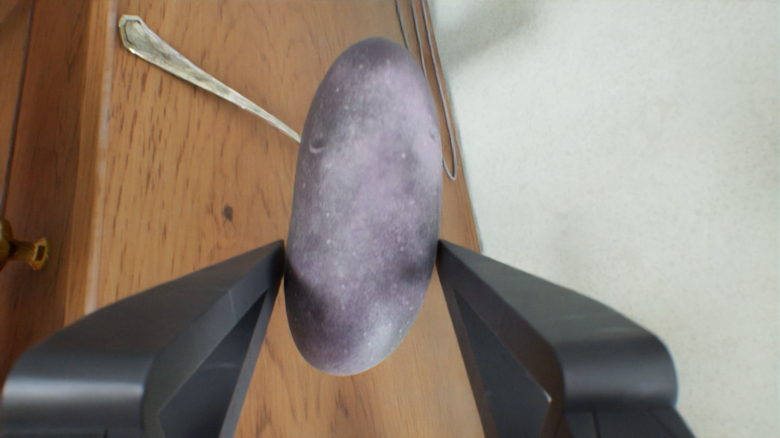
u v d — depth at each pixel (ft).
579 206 1.736
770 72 1.484
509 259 1.849
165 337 0.245
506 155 1.946
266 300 0.412
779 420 1.309
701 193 1.524
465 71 2.148
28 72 1.162
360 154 0.395
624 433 0.229
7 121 1.159
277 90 1.101
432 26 2.231
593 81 1.801
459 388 1.384
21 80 1.179
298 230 0.413
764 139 1.458
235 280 0.337
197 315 0.274
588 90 1.805
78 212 0.701
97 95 0.749
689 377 1.445
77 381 0.215
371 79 0.399
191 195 0.813
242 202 0.905
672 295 1.513
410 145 0.403
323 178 0.400
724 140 1.518
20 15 1.289
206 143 0.876
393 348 0.432
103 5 0.814
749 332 1.385
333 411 0.935
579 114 1.806
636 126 1.679
